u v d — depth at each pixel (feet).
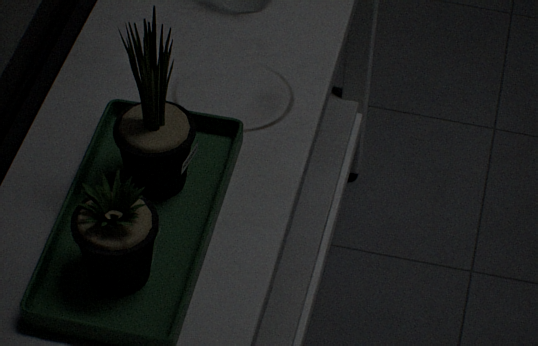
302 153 3.139
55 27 3.354
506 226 6.139
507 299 5.828
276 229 2.967
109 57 3.370
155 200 3.009
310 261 5.251
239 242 2.938
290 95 3.282
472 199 6.257
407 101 6.732
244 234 2.955
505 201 6.252
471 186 6.317
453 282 5.893
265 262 2.898
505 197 6.270
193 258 2.889
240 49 3.402
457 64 6.947
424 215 6.178
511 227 6.135
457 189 6.301
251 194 3.042
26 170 3.080
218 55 3.383
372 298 5.821
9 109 3.135
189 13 3.502
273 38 3.436
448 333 5.689
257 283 2.856
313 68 3.355
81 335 2.716
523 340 5.666
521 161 6.445
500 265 5.969
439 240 6.070
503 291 5.860
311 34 3.450
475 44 7.068
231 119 3.124
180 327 2.732
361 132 6.049
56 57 3.339
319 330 5.690
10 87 3.182
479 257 6.001
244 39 3.430
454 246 6.045
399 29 7.139
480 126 6.614
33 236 2.936
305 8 3.527
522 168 6.411
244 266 2.889
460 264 5.969
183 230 2.946
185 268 2.869
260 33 3.449
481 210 6.208
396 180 6.335
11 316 2.774
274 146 3.154
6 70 3.130
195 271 2.797
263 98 3.272
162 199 3.005
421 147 6.498
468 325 5.722
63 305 2.787
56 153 3.122
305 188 5.533
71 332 2.716
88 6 3.487
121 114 2.957
